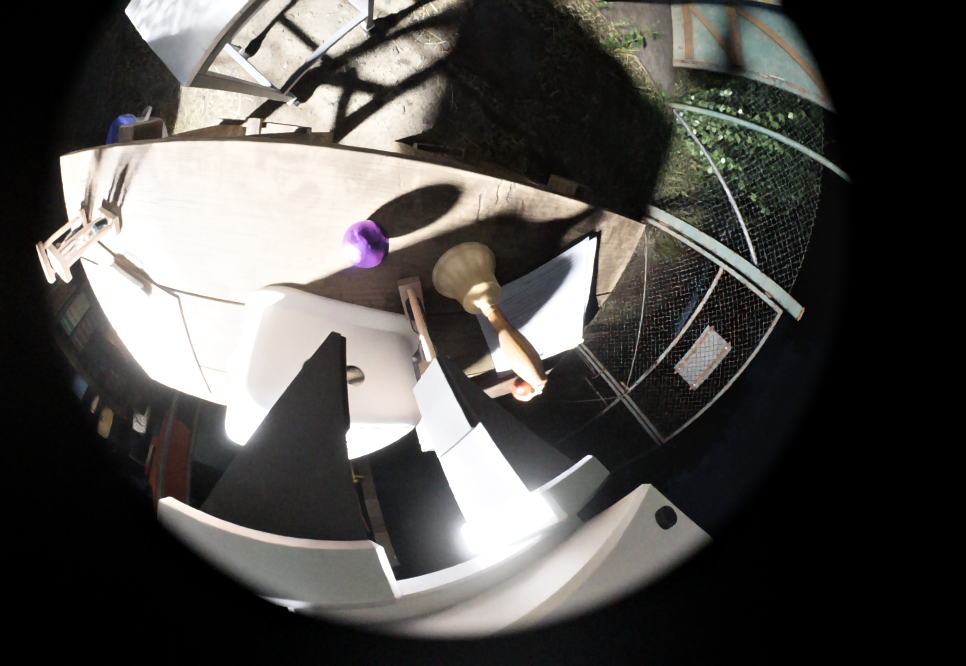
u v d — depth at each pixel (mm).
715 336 862
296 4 493
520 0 729
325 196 187
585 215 306
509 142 1085
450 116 944
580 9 795
